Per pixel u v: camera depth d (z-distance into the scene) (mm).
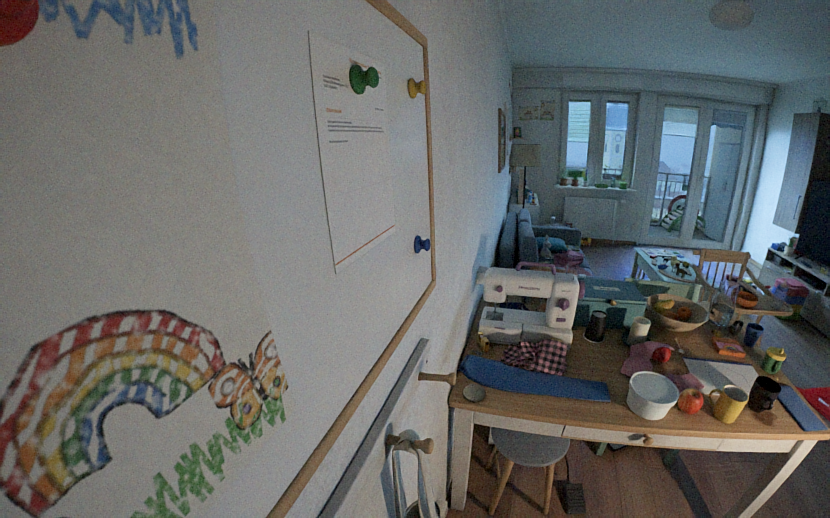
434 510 512
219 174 161
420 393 664
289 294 231
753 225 3522
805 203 2298
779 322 2194
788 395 729
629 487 1224
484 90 1287
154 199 127
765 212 3255
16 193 73
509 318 1252
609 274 3511
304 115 225
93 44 87
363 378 363
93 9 82
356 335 340
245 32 159
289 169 218
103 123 99
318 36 222
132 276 120
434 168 622
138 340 124
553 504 1223
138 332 124
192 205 147
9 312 73
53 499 80
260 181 193
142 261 125
